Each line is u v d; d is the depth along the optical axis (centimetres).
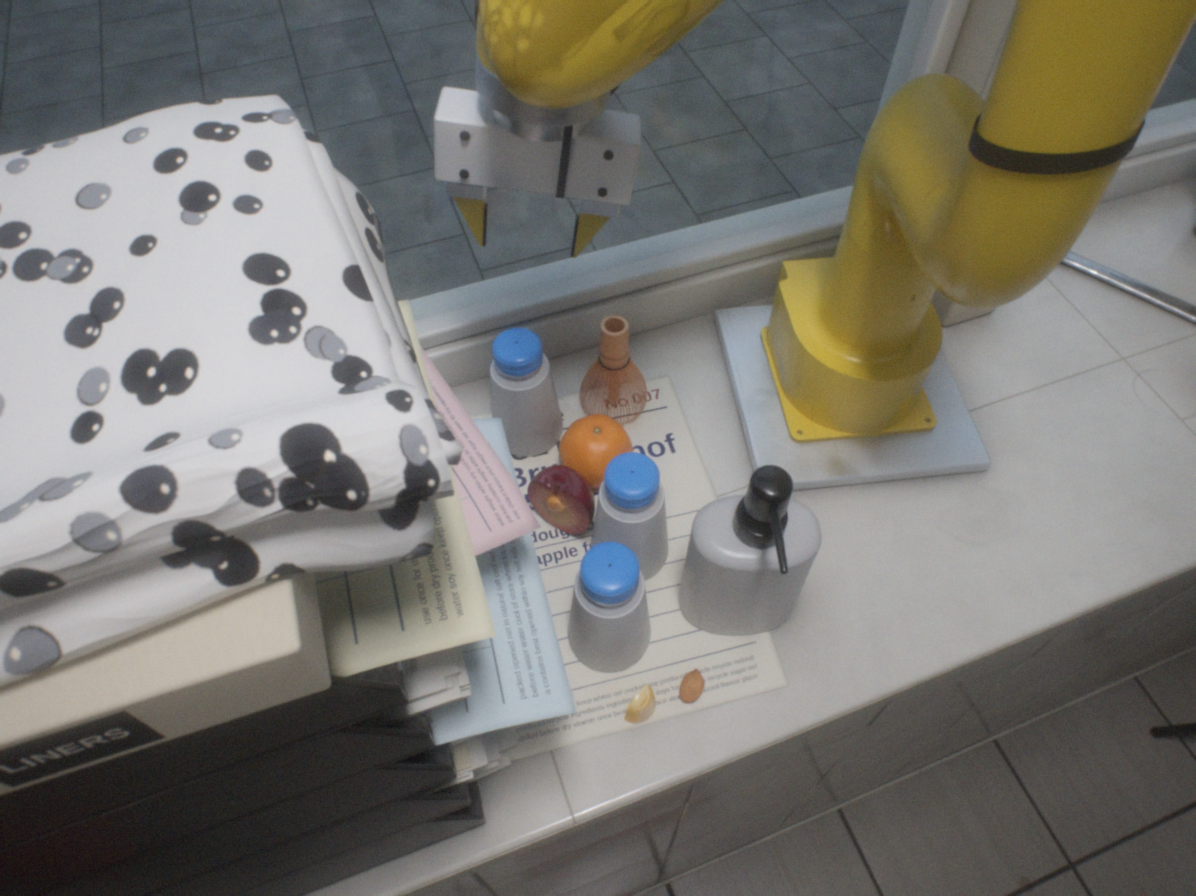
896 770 123.8
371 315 29.4
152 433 24.4
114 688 23.7
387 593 35.5
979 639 61.1
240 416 24.4
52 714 23.2
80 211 30.8
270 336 26.8
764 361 74.8
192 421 24.5
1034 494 68.3
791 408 71.1
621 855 89.5
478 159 48.6
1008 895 124.0
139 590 23.6
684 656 60.4
